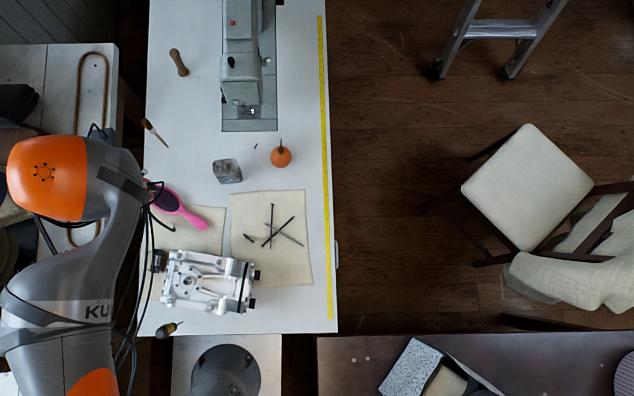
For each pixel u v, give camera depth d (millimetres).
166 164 1085
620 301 1041
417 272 1819
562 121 1943
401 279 1813
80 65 1039
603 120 1946
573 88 1971
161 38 1144
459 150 1914
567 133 1933
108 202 505
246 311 1024
